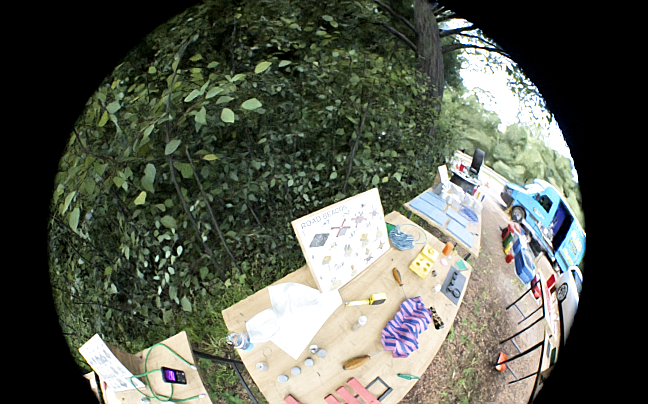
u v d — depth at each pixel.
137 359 0.237
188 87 0.313
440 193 1.338
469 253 0.796
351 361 0.392
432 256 0.685
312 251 0.517
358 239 0.620
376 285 0.620
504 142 9.117
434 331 0.441
